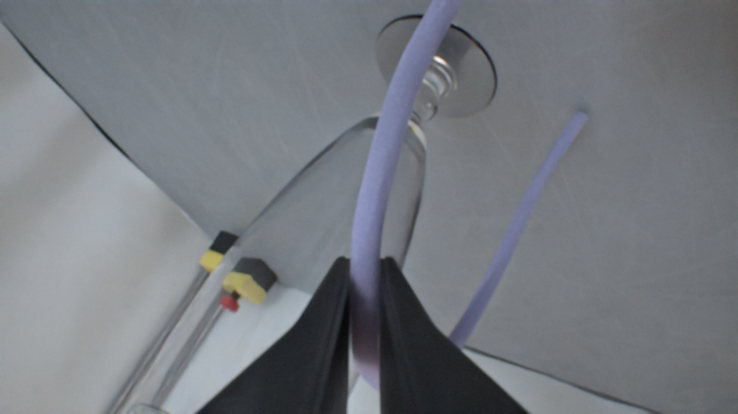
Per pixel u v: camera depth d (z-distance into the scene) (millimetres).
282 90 297
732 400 355
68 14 346
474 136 248
